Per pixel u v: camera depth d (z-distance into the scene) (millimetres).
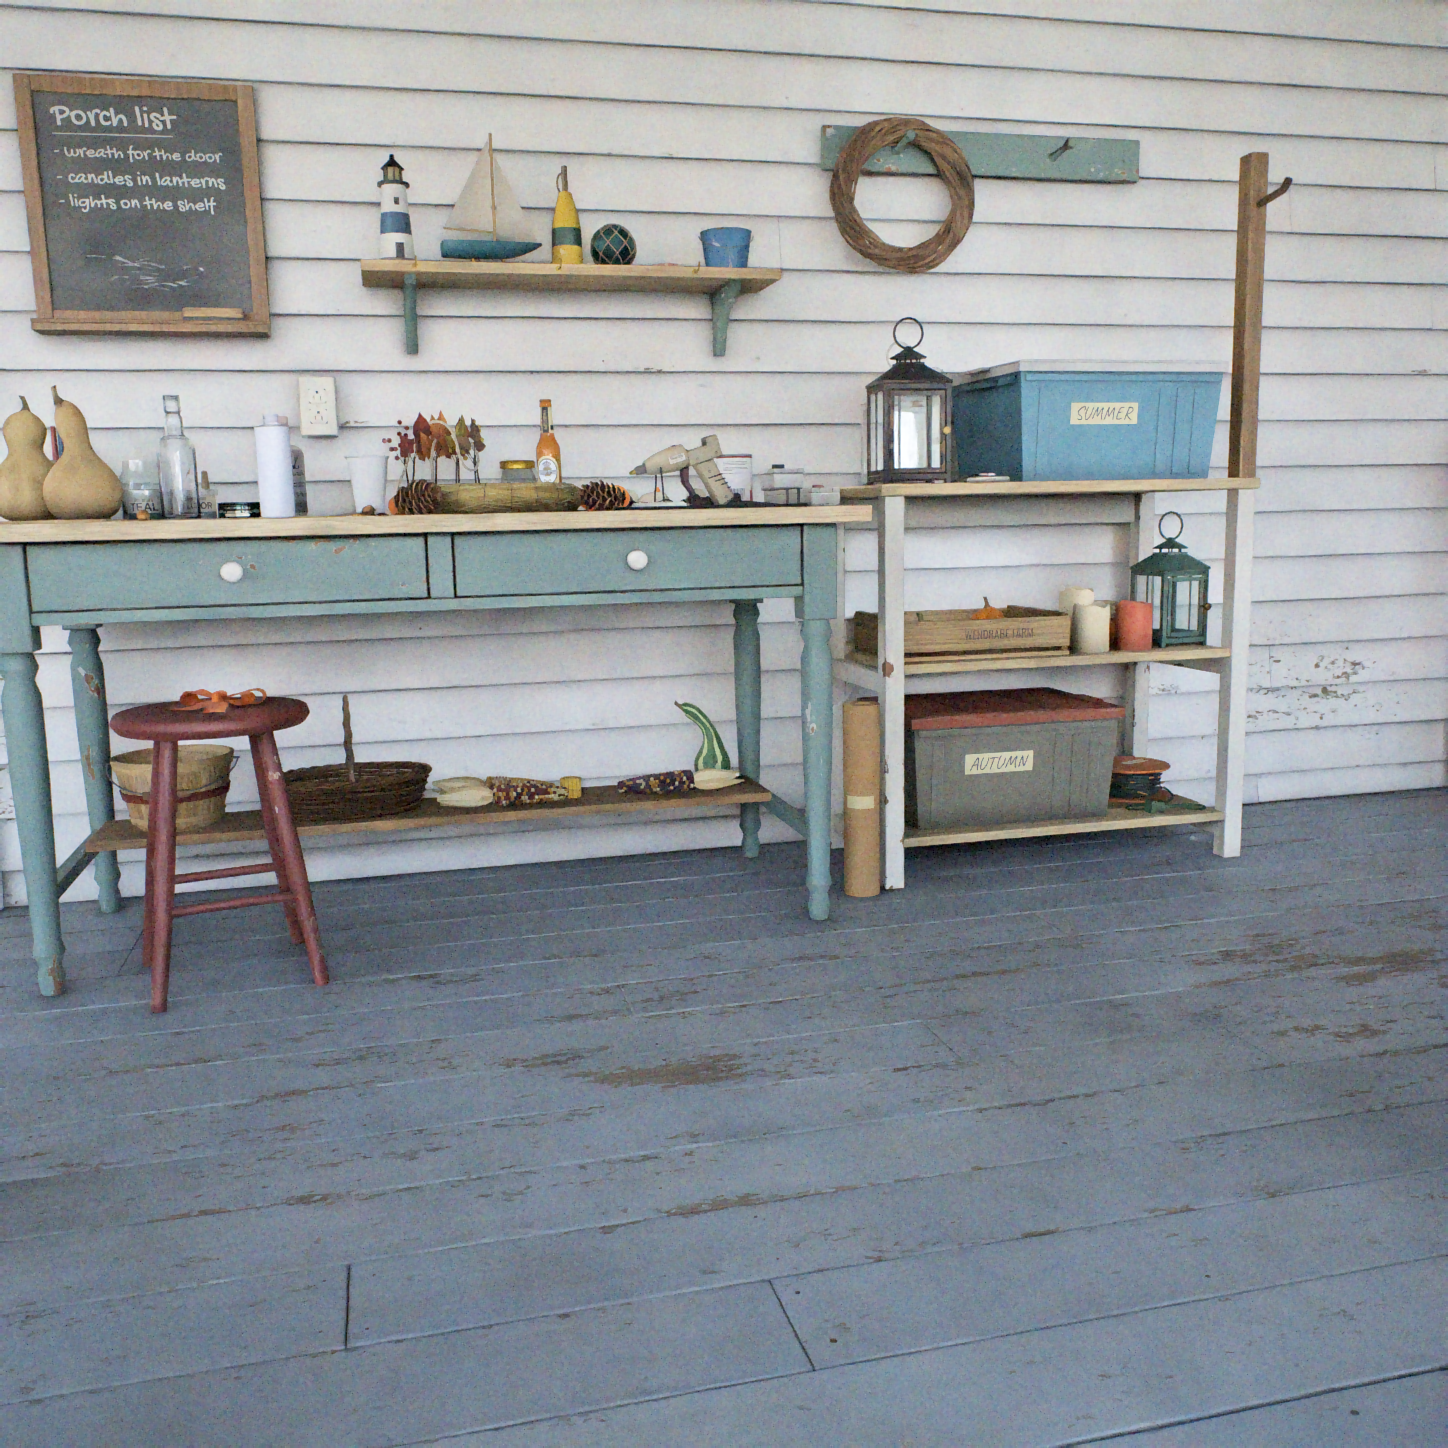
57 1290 1332
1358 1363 1174
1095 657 2711
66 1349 1236
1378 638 3373
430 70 2642
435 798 2723
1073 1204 1453
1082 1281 1309
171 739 2045
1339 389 3250
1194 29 3017
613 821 2960
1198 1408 1120
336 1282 1335
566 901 2642
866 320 2927
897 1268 1338
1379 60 3143
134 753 2559
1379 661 3393
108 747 2592
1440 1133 1597
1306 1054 1832
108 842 2414
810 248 2880
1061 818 2807
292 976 2240
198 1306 1300
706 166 2807
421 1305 1293
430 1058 1887
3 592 2048
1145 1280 1308
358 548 2168
